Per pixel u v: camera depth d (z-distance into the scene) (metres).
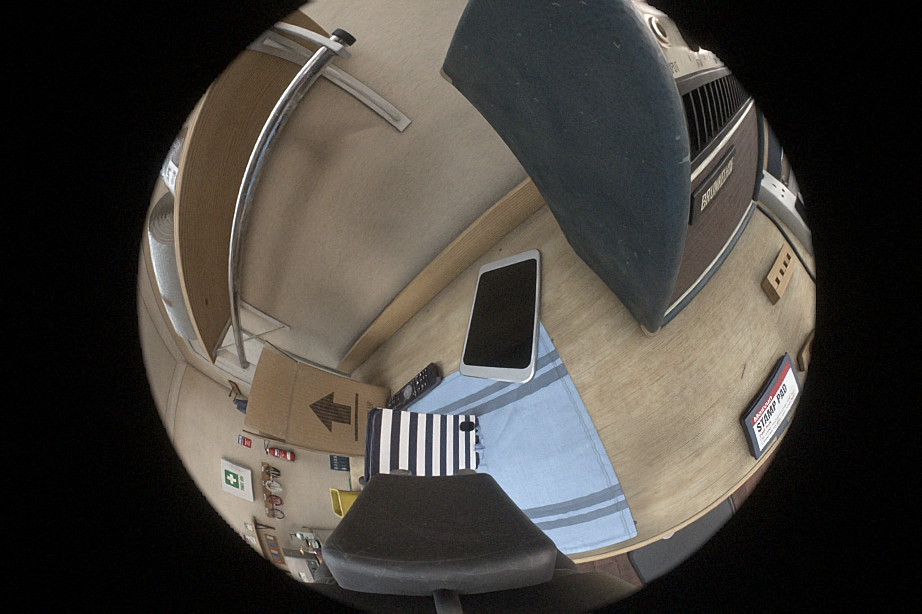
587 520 0.098
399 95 0.206
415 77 0.188
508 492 0.174
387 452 0.145
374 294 0.491
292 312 0.447
